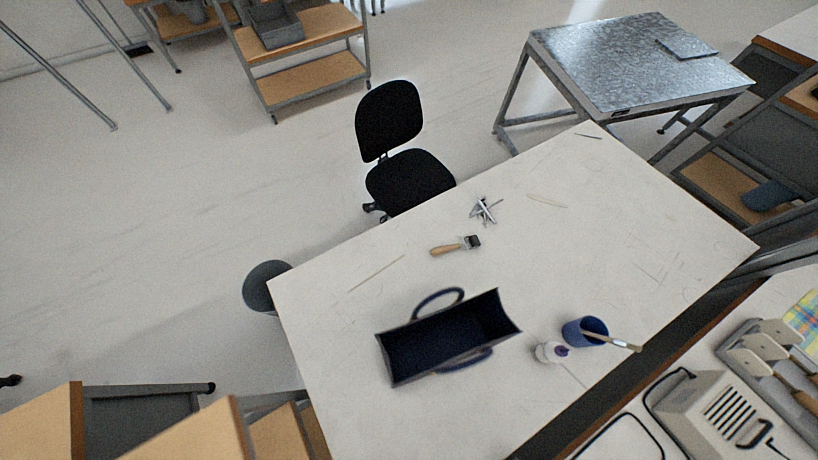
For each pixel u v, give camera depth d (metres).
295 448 0.756
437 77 2.738
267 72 2.796
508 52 2.930
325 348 0.874
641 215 1.096
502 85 2.673
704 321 1.038
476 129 2.394
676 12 3.292
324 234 1.922
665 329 1.179
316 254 1.851
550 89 2.640
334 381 0.831
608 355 0.859
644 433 0.766
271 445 0.759
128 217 1.998
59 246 1.892
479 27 3.166
